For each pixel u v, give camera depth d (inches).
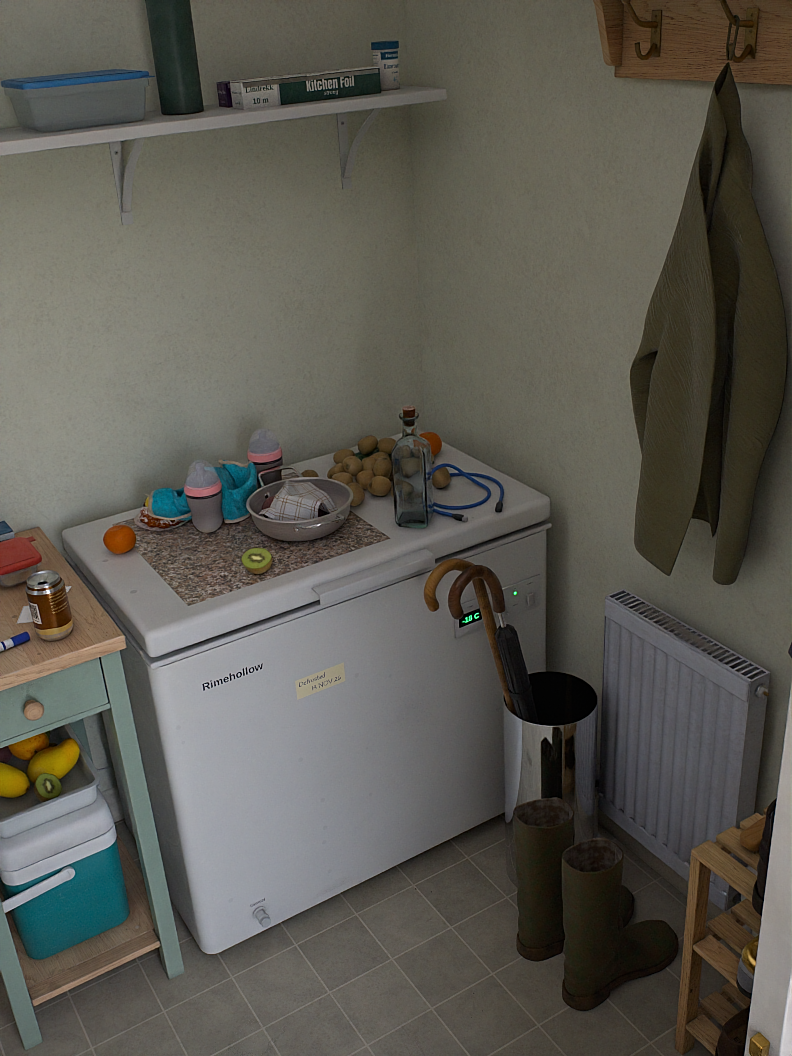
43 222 84.88
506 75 85.35
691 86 70.16
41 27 79.94
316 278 99.08
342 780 90.85
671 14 68.92
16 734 74.95
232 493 89.48
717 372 70.03
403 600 87.29
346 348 103.38
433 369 107.09
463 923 94.12
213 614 78.12
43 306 87.16
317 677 85.39
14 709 74.19
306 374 102.10
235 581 81.74
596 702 90.99
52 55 80.99
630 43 72.50
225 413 99.10
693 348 69.72
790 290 68.05
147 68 84.87
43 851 83.46
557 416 92.13
